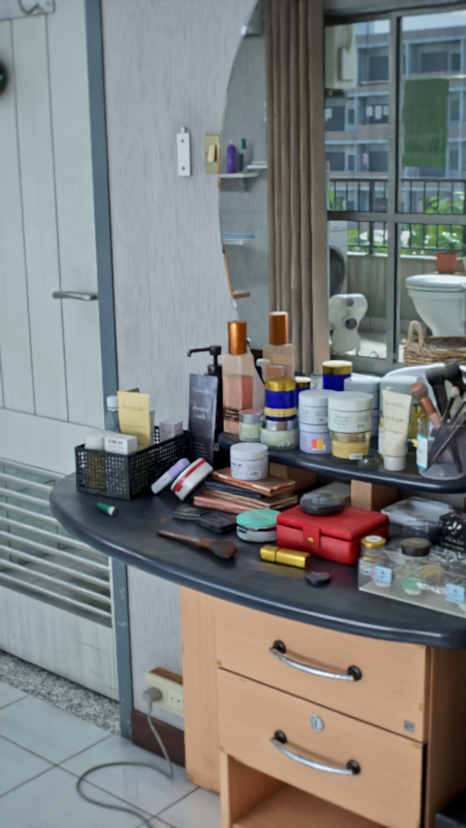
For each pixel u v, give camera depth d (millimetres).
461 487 1634
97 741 2452
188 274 2063
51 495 1897
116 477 1850
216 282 2021
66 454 2552
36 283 2509
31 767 2350
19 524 2729
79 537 1732
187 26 1946
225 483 1800
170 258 2086
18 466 2696
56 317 2486
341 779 1503
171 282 2096
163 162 2049
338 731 1489
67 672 2720
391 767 1439
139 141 2079
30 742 2452
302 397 1790
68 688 2693
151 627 2335
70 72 2301
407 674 1392
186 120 1991
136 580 2337
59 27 2296
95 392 2448
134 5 2020
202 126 1969
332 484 1833
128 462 1831
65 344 2484
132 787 2269
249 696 1590
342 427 1730
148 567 1591
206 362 2077
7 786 2279
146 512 1787
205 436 1980
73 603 2659
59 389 2529
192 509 1760
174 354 2129
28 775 2319
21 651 2836
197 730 2233
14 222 2519
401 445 1683
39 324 2531
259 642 1555
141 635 2362
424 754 1408
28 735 2482
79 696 2652
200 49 1937
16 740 2461
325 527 1552
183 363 2118
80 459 1887
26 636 2807
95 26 2088
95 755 2394
